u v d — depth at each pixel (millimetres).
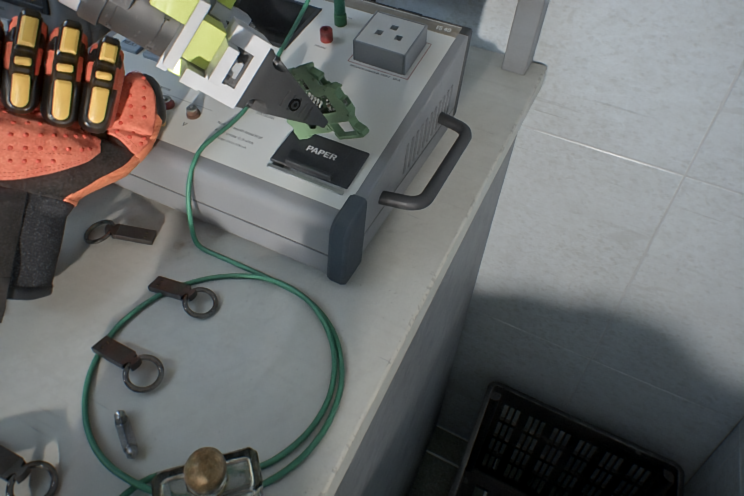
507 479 1234
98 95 423
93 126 430
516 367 1126
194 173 473
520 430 1130
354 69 549
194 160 472
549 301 1003
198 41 327
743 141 731
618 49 736
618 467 1067
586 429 1048
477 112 681
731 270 830
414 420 804
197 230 505
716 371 932
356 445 397
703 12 675
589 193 860
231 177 465
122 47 564
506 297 1041
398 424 656
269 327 437
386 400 521
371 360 423
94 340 419
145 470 355
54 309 436
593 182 848
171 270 471
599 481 1199
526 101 707
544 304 1012
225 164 473
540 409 1073
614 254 898
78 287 452
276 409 390
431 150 599
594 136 810
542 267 971
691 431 1021
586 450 1166
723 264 830
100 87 426
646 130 776
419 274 487
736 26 669
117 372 402
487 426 1143
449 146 626
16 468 341
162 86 533
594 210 872
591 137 813
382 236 516
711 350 915
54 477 344
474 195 568
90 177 434
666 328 929
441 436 1323
